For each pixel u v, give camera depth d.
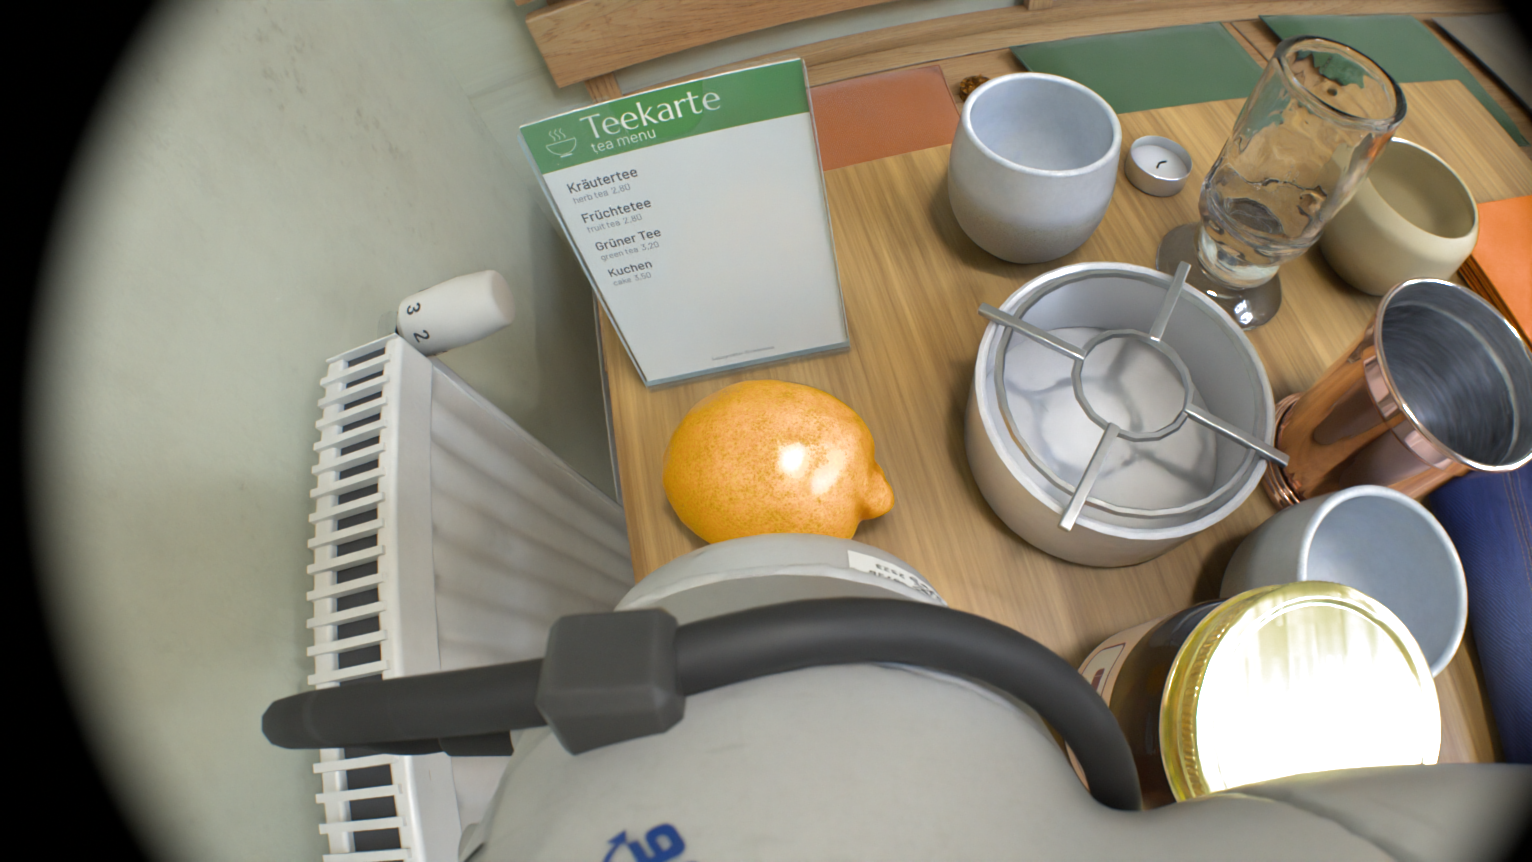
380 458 0.341
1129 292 0.287
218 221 0.323
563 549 0.558
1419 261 0.267
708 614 0.073
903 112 0.748
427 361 0.401
